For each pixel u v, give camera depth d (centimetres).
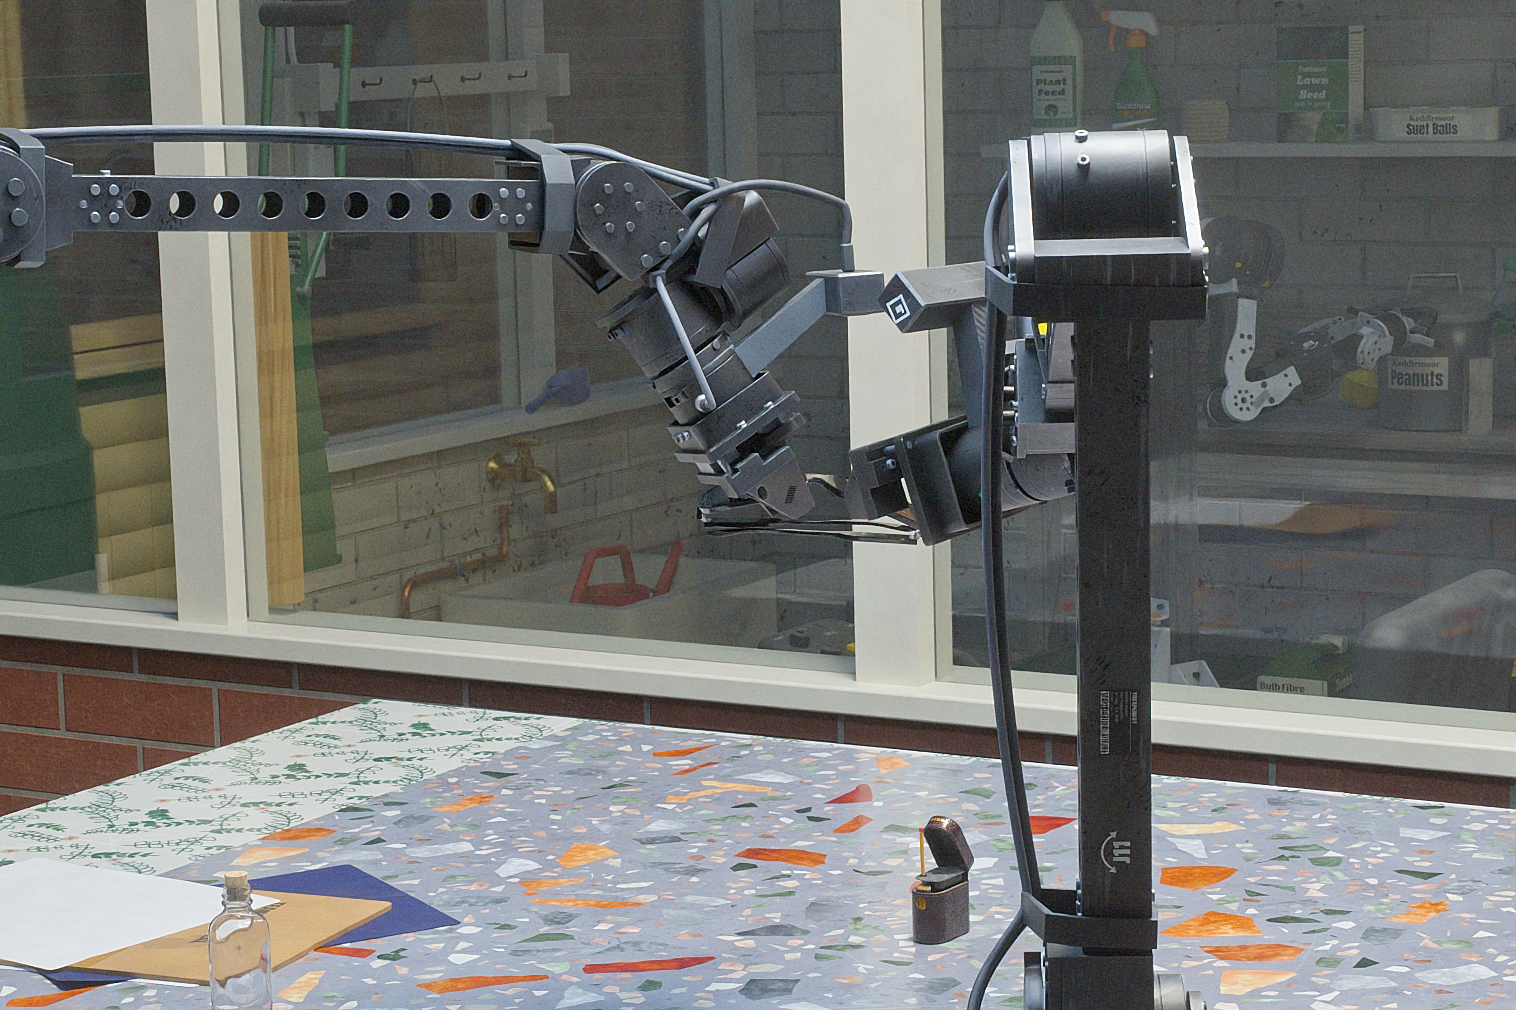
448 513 546.0
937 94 323.8
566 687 344.6
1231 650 591.9
